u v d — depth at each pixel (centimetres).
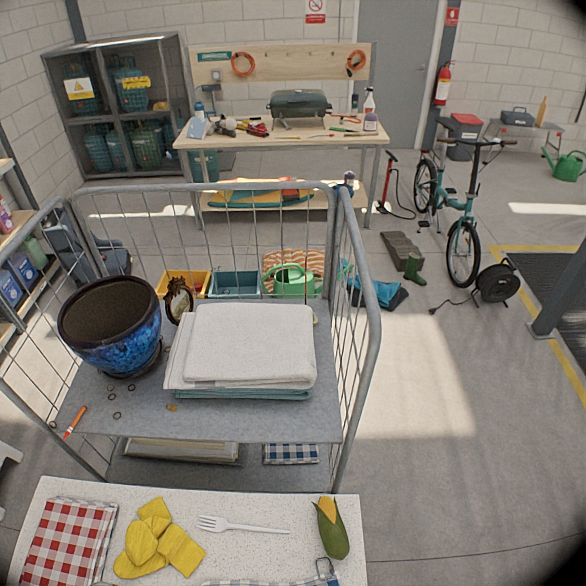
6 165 228.6
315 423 87.1
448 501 156.7
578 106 409.7
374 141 270.3
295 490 110.8
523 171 414.1
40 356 231.1
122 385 97.1
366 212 321.4
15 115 307.1
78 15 368.8
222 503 84.2
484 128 442.9
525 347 220.4
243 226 340.5
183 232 336.8
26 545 75.1
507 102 417.9
